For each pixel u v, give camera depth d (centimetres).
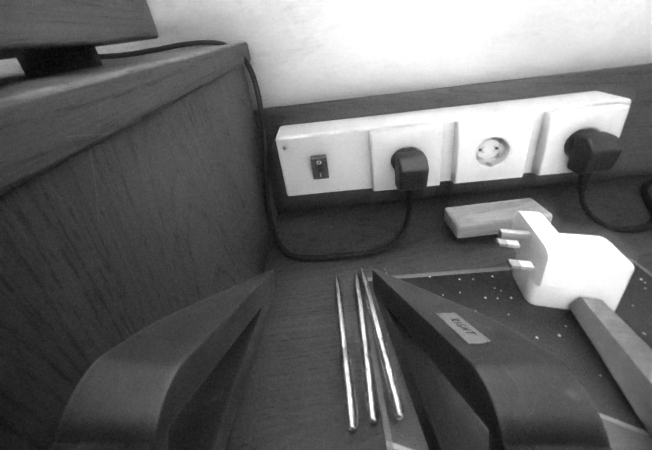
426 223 32.1
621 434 15.1
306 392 18.7
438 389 7.5
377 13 29.7
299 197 37.1
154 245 12.7
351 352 20.6
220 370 8.1
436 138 27.8
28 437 7.1
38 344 7.6
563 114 26.7
